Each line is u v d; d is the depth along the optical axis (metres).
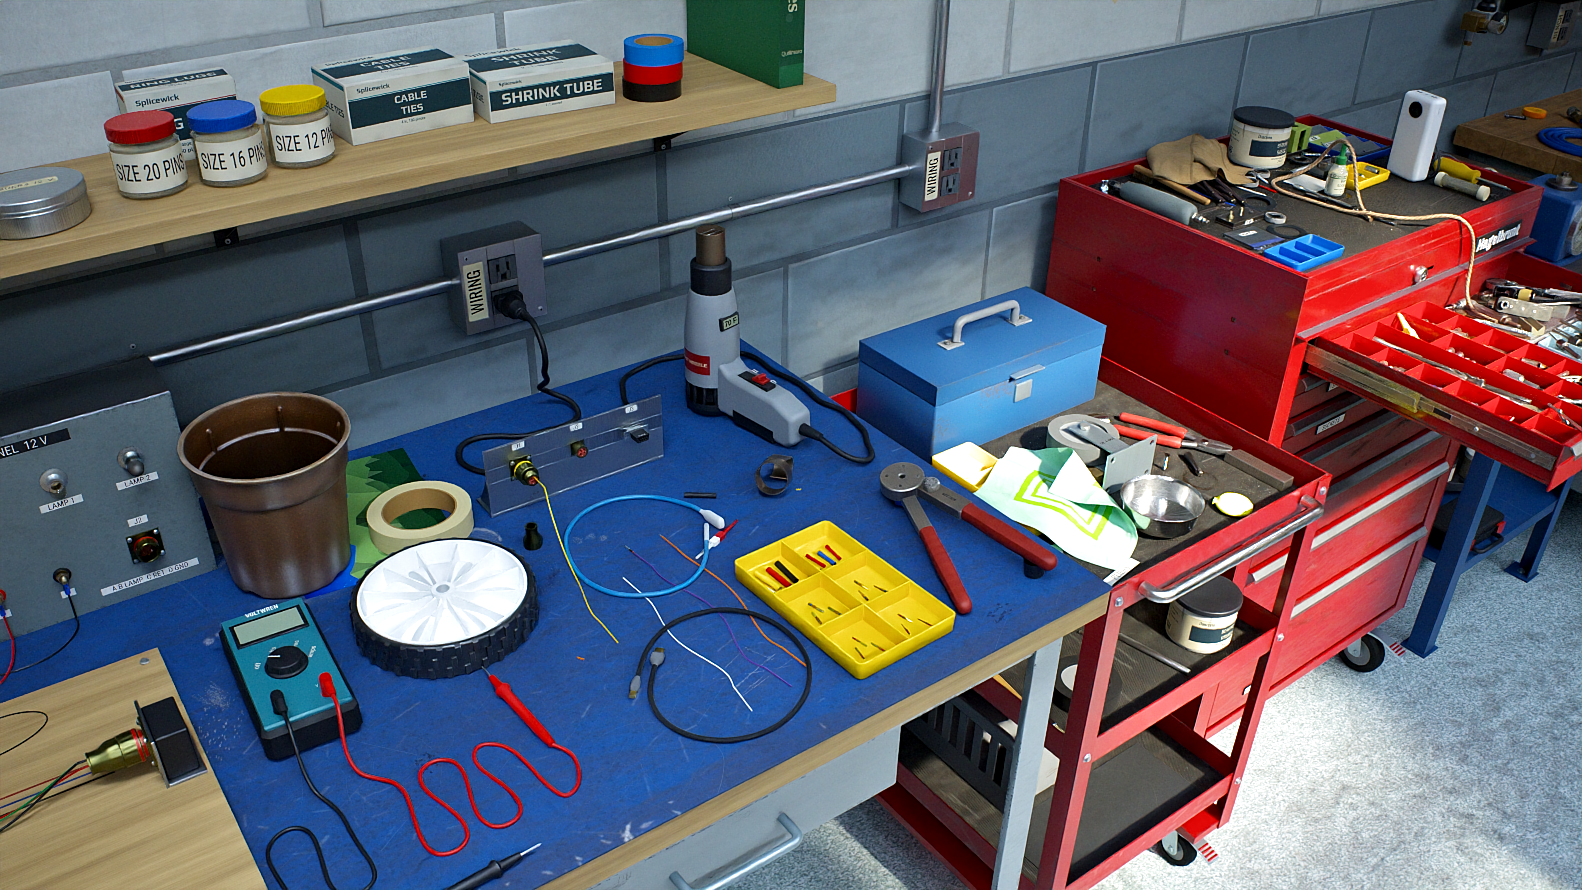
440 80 1.249
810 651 1.213
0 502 1.139
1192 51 2.127
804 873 2.124
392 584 1.250
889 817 2.232
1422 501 2.324
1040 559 1.287
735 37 1.441
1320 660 2.354
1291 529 1.635
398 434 1.546
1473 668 2.583
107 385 1.201
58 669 1.167
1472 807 2.259
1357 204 2.002
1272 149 2.115
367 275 1.431
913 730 2.122
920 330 1.875
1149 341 1.966
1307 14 2.276
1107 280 1.998
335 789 1.052
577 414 1.570
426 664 1.159
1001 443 1.850
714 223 1.692
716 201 1.678
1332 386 1.885
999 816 1.977
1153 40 2.055
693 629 1.238
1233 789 2.030
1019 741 1.464
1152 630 1.900
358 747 1.094
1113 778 2.045
